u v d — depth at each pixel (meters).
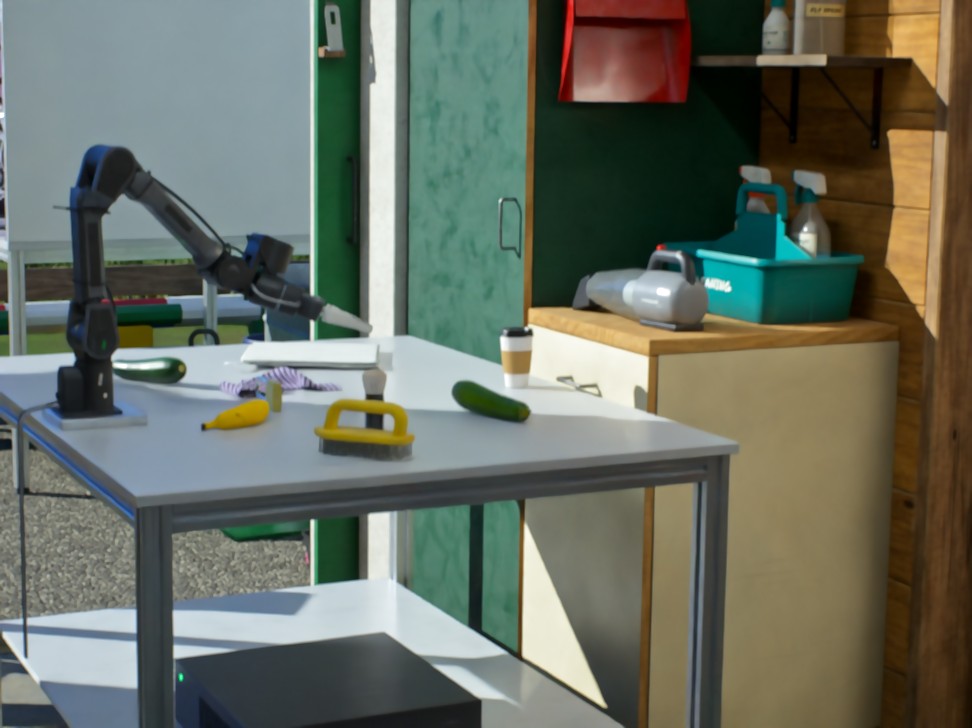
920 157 3.511
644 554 3.413
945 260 3.477
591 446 2.870
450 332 4.142
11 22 5.681
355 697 2.994
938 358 3.504
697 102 3.911
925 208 3.507
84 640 3.641
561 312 3.727
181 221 3.041
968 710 3.667
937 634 3.603
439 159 4.145
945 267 3.479
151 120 5.921
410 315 4.344
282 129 6.122
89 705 3.266
